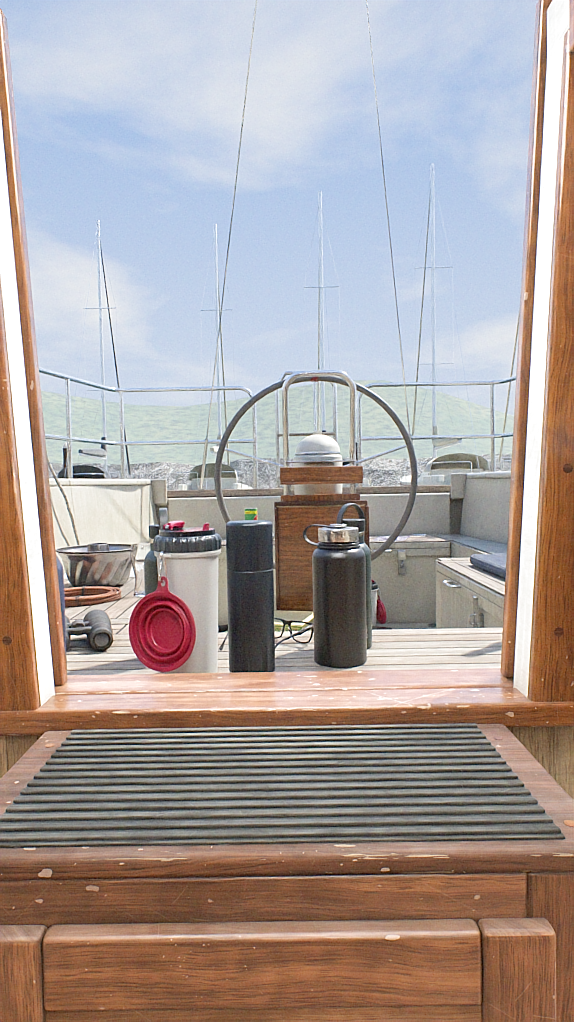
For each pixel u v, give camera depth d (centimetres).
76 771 54.9
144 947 41.2
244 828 45.4
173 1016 41.9
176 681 73.9
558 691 65.2
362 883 42.8
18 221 71.2
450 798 48.4
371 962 41.1
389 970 41.1
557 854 42.3
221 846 43.6
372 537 352.2
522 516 72.0
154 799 49.5
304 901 42.8
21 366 68.8
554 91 65.8
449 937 41.0
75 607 165.8
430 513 365.7
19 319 69.3
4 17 71.2
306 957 41.1
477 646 119.6
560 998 42.9
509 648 72.5
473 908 42.8
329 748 57.9
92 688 72.0
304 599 248.5
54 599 72.7
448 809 46.8
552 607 64.9
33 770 55.8
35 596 67.6
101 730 63.2
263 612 98.5
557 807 47.8
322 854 42.5
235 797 49.4
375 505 365.7
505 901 42.7
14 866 42.5
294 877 42.8
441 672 75.4
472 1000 41.1
